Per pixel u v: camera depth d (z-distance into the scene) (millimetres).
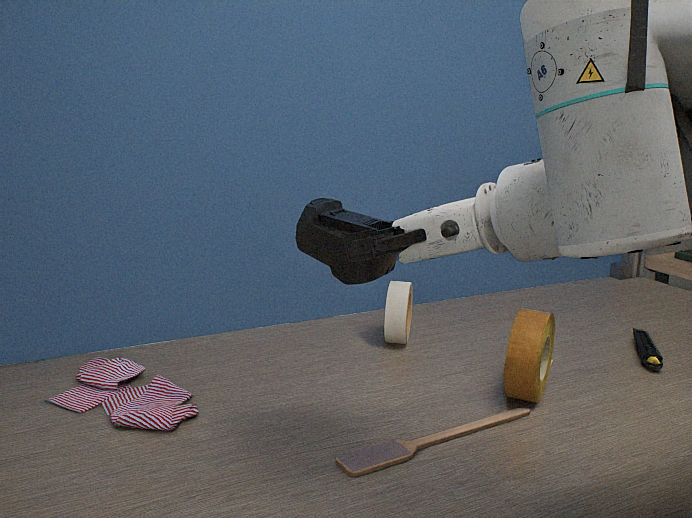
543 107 535
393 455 867
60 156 1088
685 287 2806
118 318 1193
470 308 1478
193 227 1218
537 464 872
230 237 1255
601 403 1047
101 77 1089
